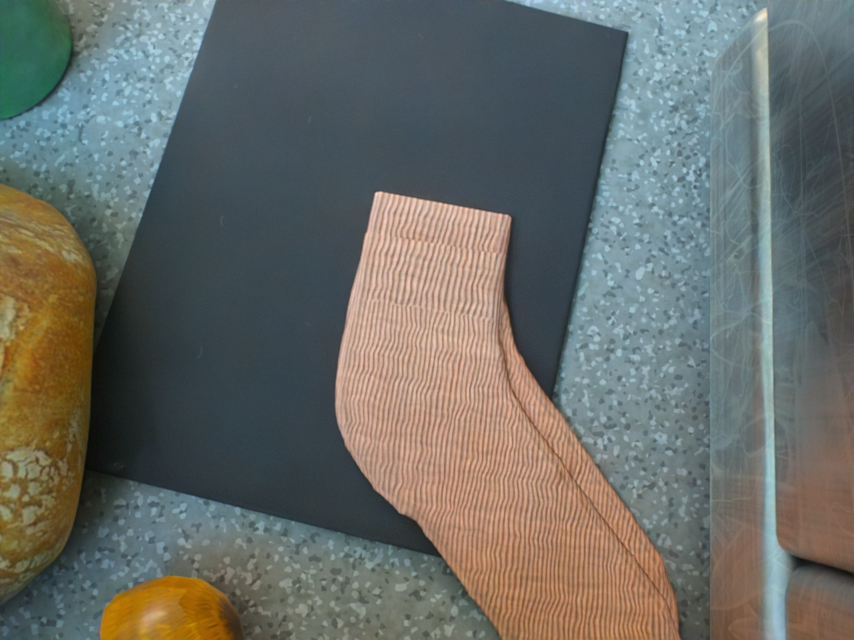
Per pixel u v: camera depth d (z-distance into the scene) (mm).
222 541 274
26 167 297
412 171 303
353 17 315
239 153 300
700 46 326
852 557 184
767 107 256
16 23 265
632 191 311
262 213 296
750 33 268
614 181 311
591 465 283
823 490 198
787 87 237
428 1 318
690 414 294
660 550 283
